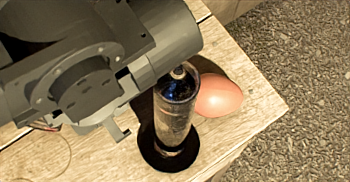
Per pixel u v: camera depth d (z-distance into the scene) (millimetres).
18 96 258
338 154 1504
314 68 1596
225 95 628
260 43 1627
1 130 674
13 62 235
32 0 250
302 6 1669
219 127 671
